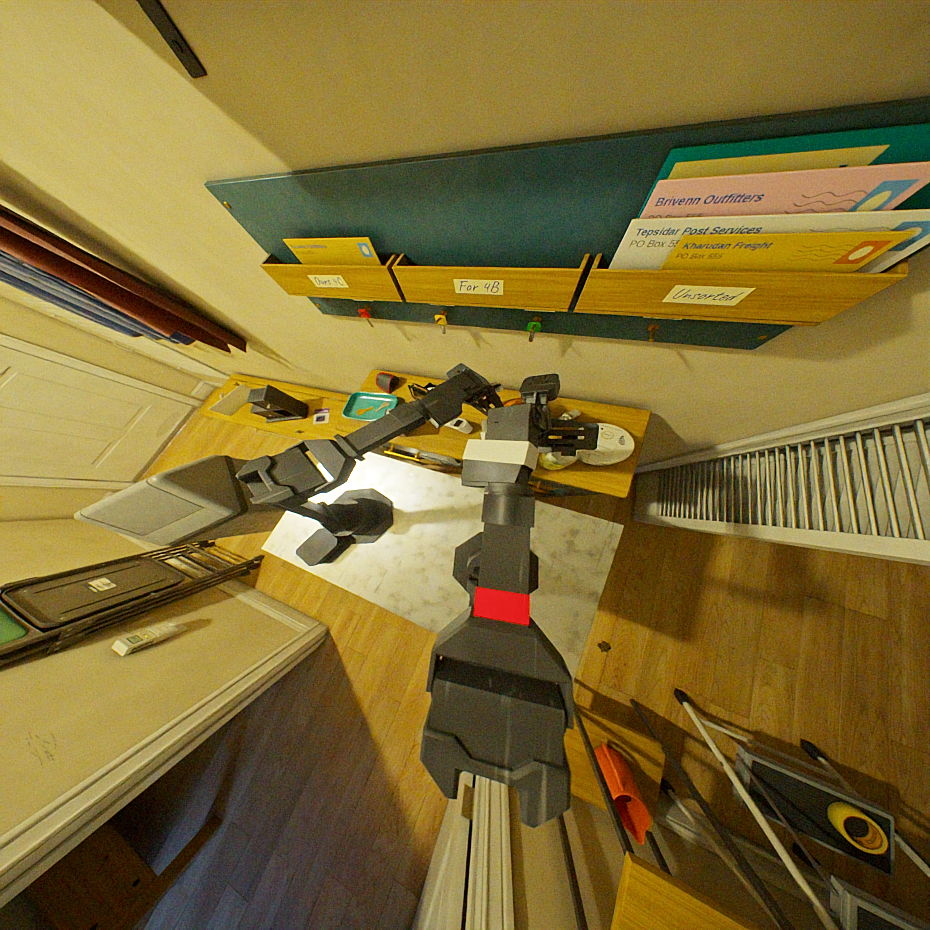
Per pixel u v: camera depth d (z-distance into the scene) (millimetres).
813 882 743
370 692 1149
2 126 344
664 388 519
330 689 1183
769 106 176
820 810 674
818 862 754
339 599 1319
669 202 222
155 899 872
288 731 1156
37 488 1492
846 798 674
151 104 273
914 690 859
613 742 815
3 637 758
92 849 936
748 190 203
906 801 785
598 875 639
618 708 979
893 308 273
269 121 260
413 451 779
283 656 1030
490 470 222
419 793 1000
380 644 1210
